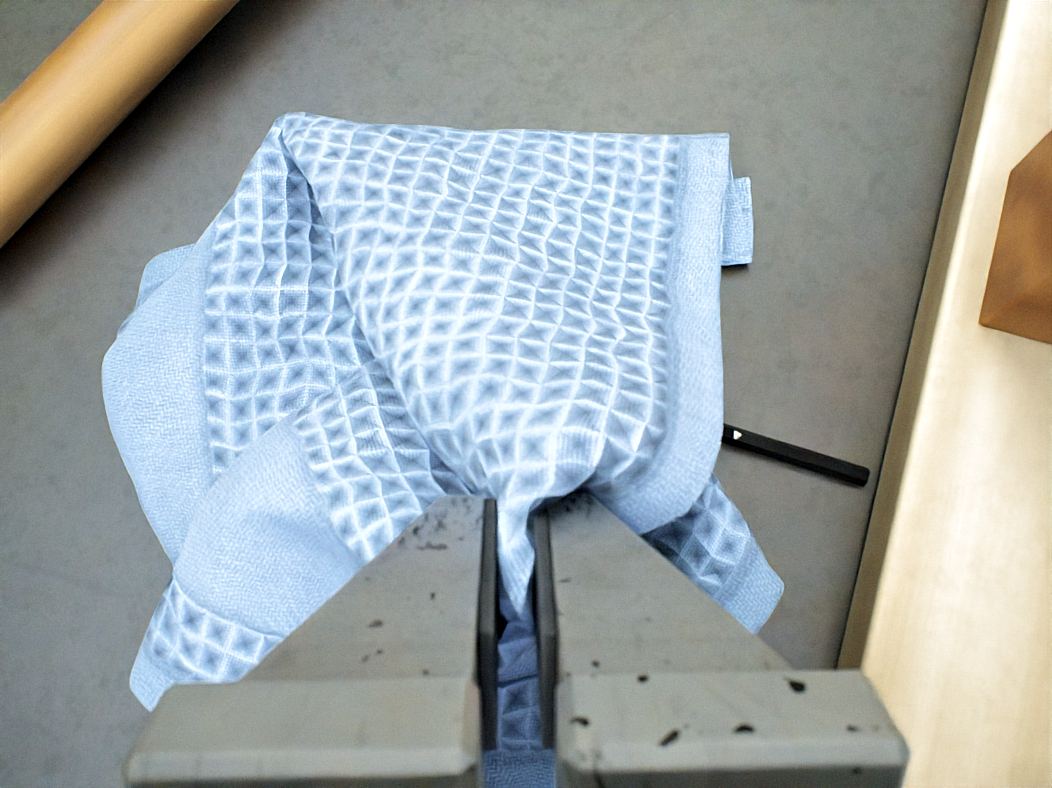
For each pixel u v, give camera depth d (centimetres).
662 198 18.0
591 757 7.2
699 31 21.8
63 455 20.1
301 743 7.2
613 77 21.6
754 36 21.6
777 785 7.2
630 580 10.2
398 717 7.5
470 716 7.6
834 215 20.2
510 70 21.9
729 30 21.7
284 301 18.0
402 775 7.1
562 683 8.0
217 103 22.3
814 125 20.9
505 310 14.4
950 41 21.2
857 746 7.2
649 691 7.8
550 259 16.1
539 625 10.2
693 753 7.2
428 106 21.8
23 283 21.3
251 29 22.8
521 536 11.3
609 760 7.1
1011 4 19.4
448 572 10.4
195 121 22.2
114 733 18.4
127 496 19.7
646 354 14.2
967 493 16.6
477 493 13.3
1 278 21.4
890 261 19.8
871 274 19.8
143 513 19.6
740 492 18.7
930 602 16.2
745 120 21.0
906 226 20.0
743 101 21.2
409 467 15.1
